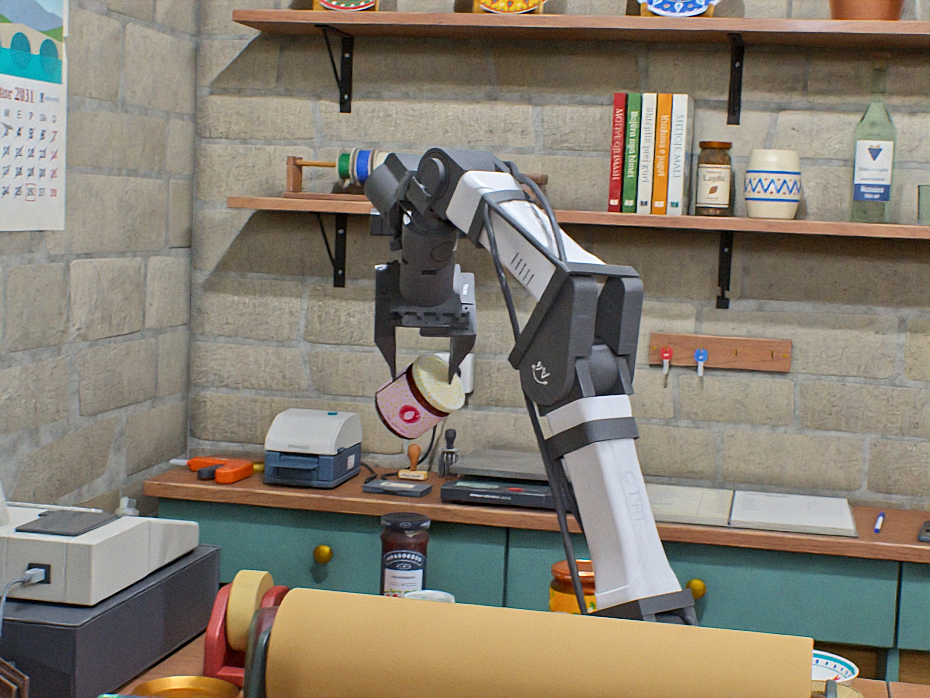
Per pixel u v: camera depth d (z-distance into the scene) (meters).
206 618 1.752
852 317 2.801
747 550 2.583
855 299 2.798
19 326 2.398
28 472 2.458
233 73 3.006
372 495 2.723
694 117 2.830
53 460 2.537
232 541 2.775
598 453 1.379
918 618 2.534
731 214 2.830
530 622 1.205
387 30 2.834
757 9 2.790
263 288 3.031
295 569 2.754
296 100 2.985
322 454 2.749
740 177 2.821
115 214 2.703
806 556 2.563
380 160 2.837
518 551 2.666
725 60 2.809
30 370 2.443
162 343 2.937
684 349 2.859
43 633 1.441
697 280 2.853
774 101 2.799
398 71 2.938
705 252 2.847
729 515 2.630
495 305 2.938
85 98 2.570
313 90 2.978
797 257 2.812
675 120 2.668
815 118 2.785
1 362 2.354
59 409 2.547
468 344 1.641
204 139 3.033
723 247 2.717
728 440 2.868
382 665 1.196
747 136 2.813
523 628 1.199
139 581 1.601
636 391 2.895
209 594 1.756
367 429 3.012
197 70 3.023
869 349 2.800
